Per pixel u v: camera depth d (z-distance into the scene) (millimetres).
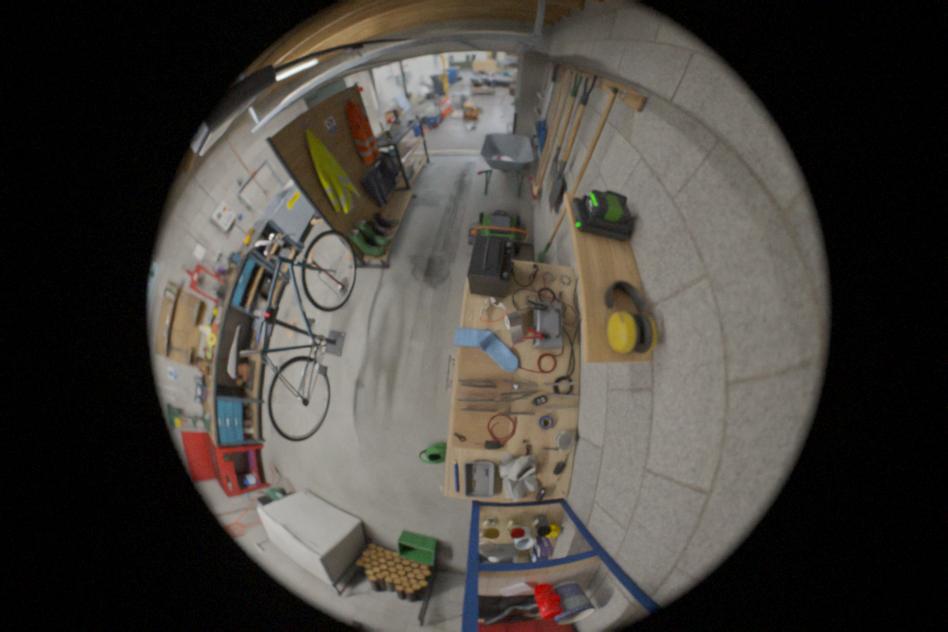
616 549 218
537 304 818
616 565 163
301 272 960
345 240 1389
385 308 1843
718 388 189
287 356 1589
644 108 289
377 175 1594
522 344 871
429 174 2587
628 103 332
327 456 1277
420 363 1684
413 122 1831
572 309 935
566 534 487
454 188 2457
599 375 667
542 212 1795
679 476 197
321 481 1144
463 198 2382
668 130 244
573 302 947
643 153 382
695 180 225
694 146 186
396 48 314
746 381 127
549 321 821
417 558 836
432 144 2985
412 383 1621
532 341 877
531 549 494
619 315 367
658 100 216
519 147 2148
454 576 804
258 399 1241
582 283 463
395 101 3592
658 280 407
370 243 1893
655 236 408
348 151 1189
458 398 754
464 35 304
